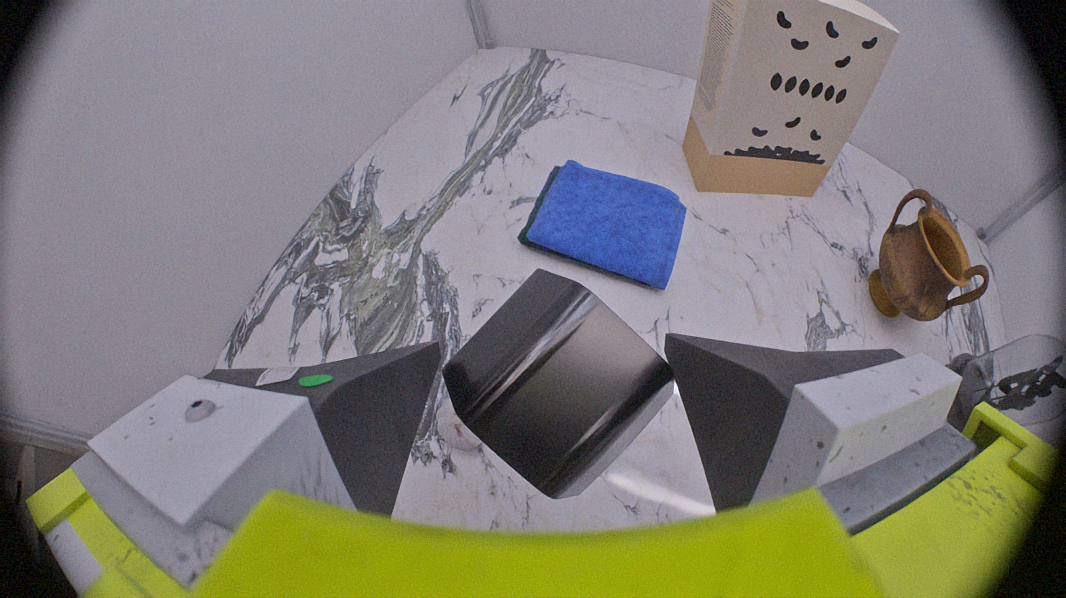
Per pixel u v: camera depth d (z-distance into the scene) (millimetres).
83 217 158
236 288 405
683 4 397
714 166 353
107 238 195
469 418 78
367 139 533
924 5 137
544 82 551
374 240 439
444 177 471
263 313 420
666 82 513
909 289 213
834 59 191
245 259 407
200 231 323
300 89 377
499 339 91
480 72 603
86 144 136
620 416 77
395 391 73
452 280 391
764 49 211
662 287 331
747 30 200
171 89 209
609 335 80
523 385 79
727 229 367
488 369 84
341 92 441
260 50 291
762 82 242
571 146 461
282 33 304
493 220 421
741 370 53
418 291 392
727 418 57
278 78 337
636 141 450
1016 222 176
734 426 54
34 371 109
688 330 324
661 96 495
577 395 78
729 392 57
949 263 190
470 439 278
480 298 375
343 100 452
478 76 596
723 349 68
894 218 232
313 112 415
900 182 354
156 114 206
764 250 347
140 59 154
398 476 68
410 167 495
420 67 555
